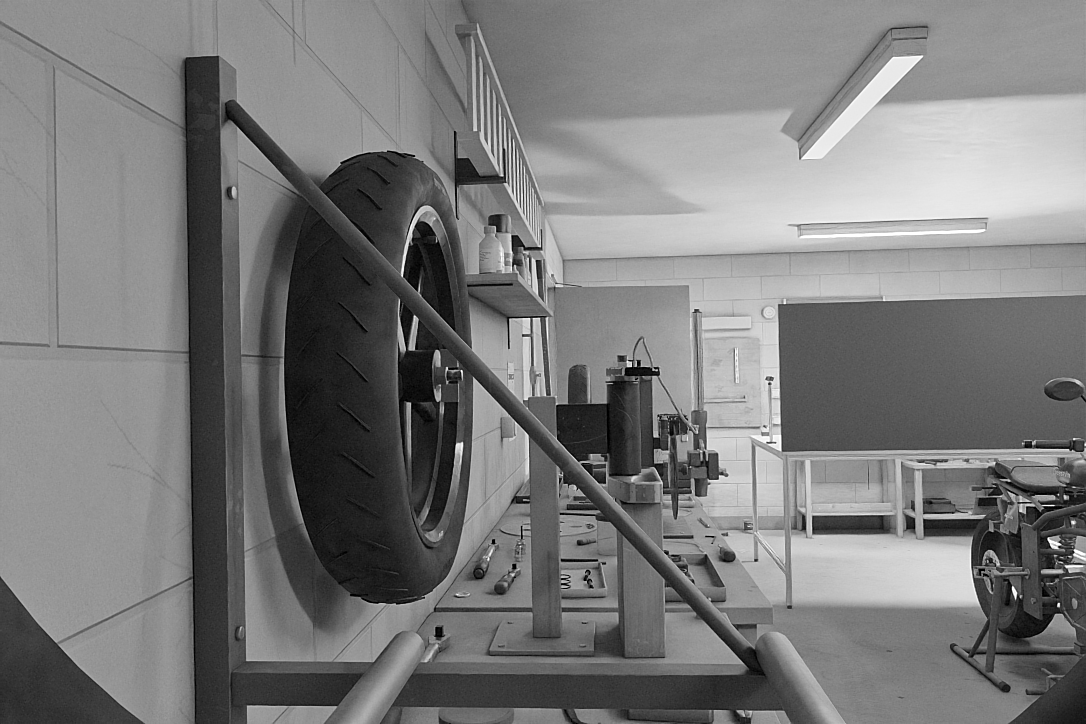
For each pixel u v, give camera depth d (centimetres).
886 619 469.8
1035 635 436.4
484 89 206.8
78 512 60.1
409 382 113.7
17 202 54.6
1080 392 323.0
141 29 69.8
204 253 76.5
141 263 69.0
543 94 311.7
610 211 538.7
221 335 76.2
